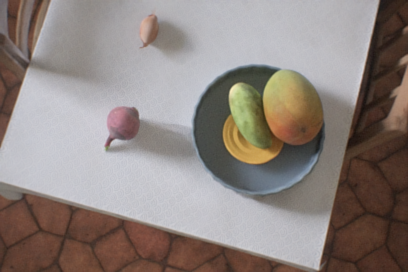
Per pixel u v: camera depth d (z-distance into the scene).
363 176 2.164
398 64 1.468
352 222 2.131
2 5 1.376
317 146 1.369
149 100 1.407
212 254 2.100
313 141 1.387
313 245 1.347
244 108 1.331
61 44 1.430
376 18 1.634
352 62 1.434
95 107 1.402
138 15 1.448
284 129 1.289
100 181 1.368
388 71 1.515
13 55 1.376
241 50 1.435
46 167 1.372
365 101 1.601
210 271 2.089
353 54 1.438
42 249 2.094
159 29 1.442
